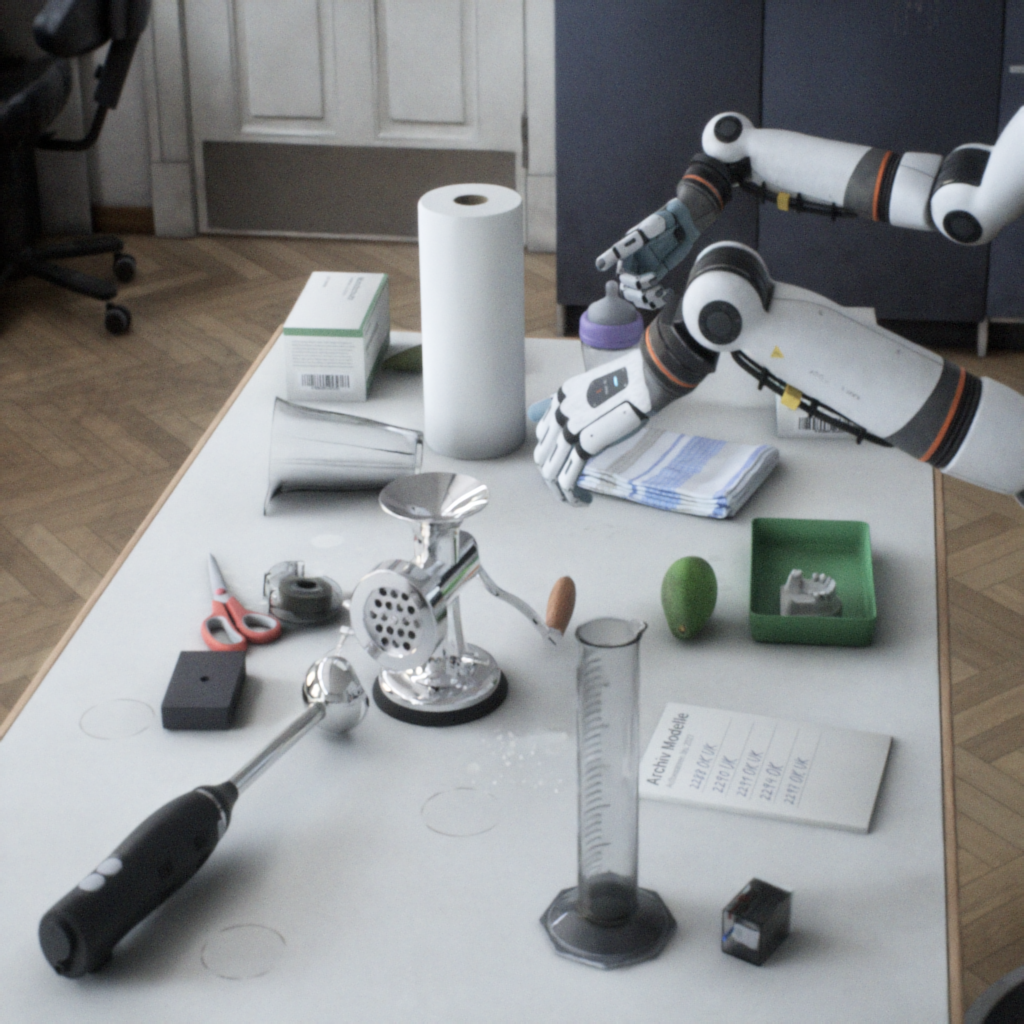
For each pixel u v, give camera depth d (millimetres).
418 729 2003
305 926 1741
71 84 5559
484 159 5939
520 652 2127
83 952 1655
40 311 5633
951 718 2008
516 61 5830
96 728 2014
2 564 4366
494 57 5836
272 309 5621
